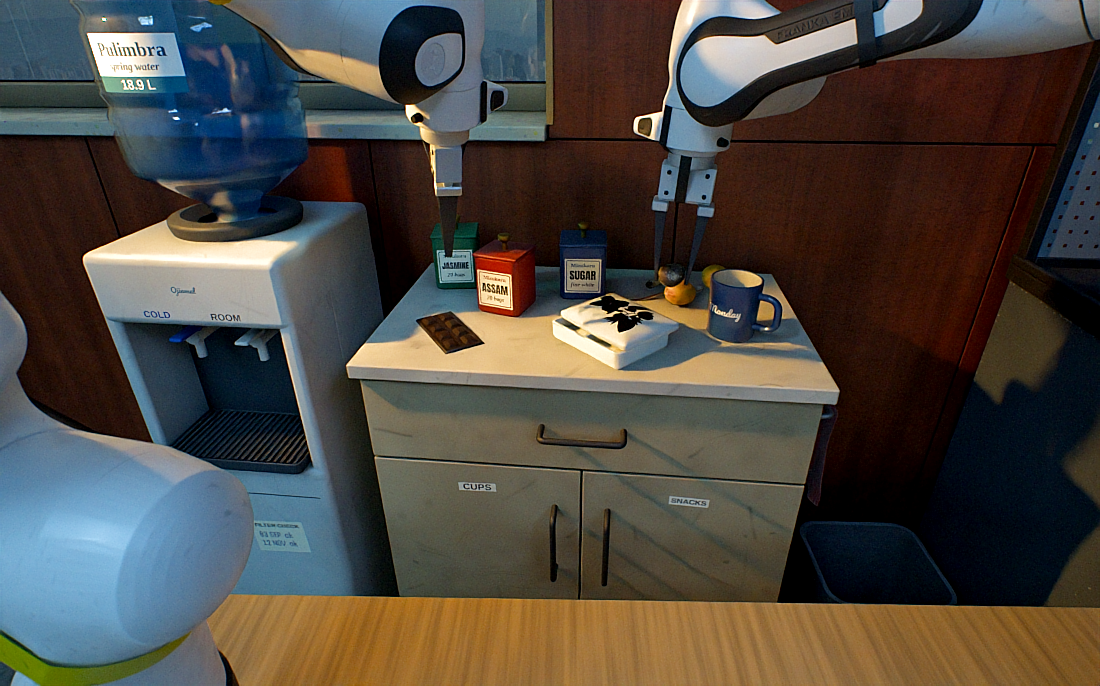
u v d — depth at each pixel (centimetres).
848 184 108.7
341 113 126.1
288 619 66.8
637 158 110.6
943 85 100.0
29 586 28.8
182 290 86.5
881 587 132.0
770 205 111.9
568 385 82.1
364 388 87.3
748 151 108.0
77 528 29.3
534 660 62.3
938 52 47.5
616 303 91.4
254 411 110.8
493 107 71.5
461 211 118.9
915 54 48.0
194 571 31.0
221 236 89.7
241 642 64.3
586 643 64.0
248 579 114.6
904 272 115.0
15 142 122.5
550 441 83.3
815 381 79.9
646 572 98.1
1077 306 92.4
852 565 130.7
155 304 88.1
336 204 109.4
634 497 91.1
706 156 72.5
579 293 103.4
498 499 94.3
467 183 116.2
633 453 87.4
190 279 85.5
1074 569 91.2
